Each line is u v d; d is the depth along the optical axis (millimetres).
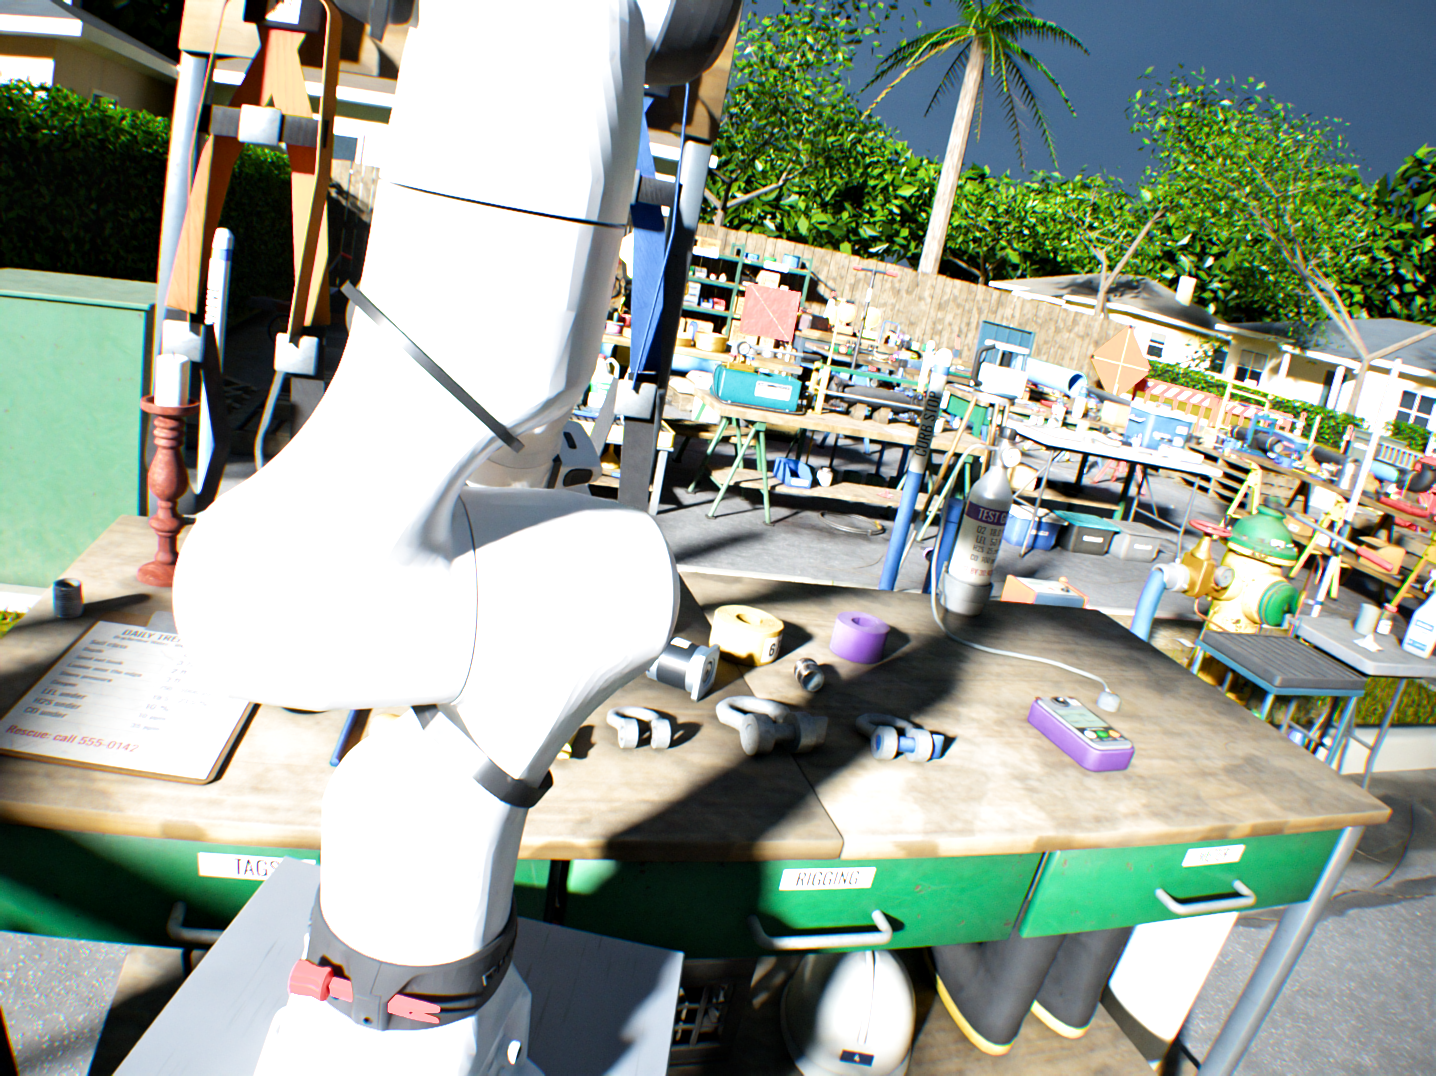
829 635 1396
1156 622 4361
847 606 1536
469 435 382
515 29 332
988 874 969
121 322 2189
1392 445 13423
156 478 1066
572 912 847
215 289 2155
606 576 457
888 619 1513
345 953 470
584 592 449
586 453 875
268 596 375
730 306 12489
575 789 880
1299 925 1211
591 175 363
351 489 379
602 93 353
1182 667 1561
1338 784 1196
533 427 405
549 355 385
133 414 2270
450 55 337
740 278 12489
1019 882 987
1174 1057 1742
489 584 425
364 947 470
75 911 721
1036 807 1008
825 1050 1327
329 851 471
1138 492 6453
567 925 850
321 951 479
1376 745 2838
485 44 333
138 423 2281
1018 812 991
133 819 696
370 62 1138
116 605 1021
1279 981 1244
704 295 12989
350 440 381
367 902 461
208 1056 523
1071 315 14543
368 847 451
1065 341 14669
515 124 341
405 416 376
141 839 716
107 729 785
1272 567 3200
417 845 450
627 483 1357
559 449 829
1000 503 1540
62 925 722
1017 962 1378
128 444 2290
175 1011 548
